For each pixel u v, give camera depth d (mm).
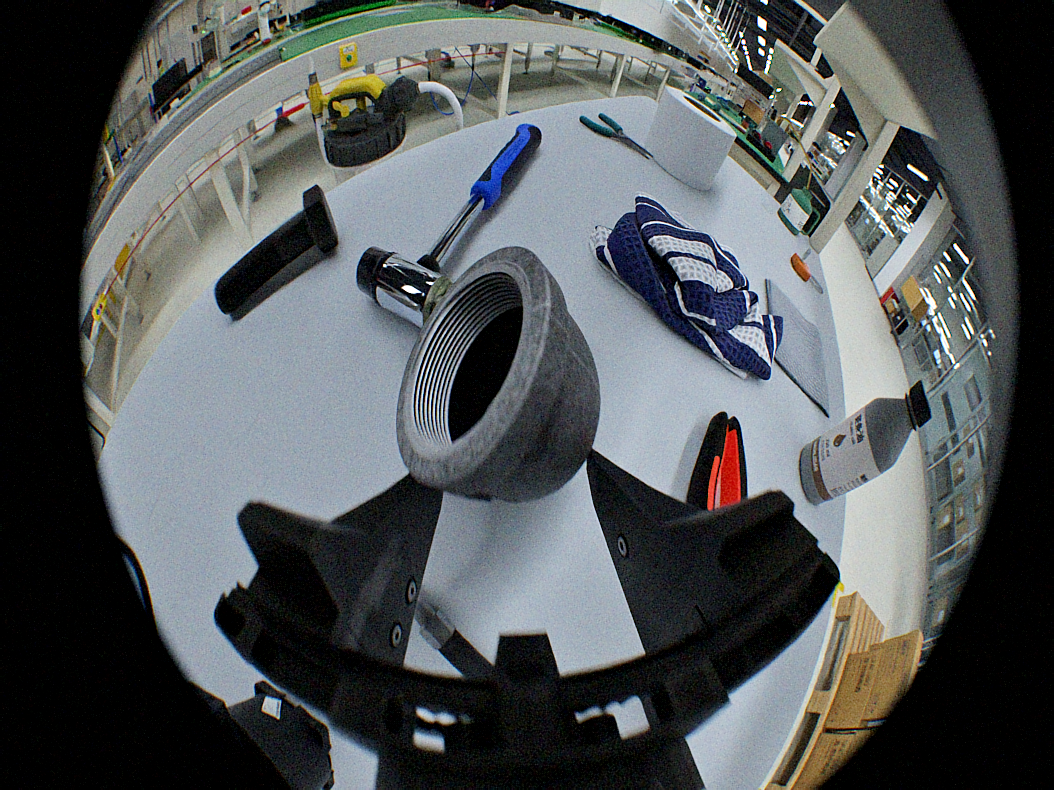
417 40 915
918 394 78
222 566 53
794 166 761
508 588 119
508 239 253
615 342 220
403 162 285
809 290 395
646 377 210
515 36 1302
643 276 231
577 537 141
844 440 145
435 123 1932
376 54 810
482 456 61
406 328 184
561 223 282
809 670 74
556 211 291
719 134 357
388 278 163
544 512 146
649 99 738
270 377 132
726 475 169
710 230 367
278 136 1547
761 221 473
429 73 1130
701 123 356
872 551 742
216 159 439
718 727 66
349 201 235
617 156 410
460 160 307
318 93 508
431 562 116
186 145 276
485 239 246
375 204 240
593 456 108
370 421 146
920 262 2672
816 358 275
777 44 583
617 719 80
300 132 1614
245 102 445
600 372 203
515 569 125
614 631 113
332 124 535
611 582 129
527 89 2777
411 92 613
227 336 128
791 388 245
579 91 3177
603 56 5754
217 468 83
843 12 135
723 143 369
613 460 171
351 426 140
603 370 204
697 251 230
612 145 430
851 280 3333
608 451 173
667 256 230
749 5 5565
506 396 66
